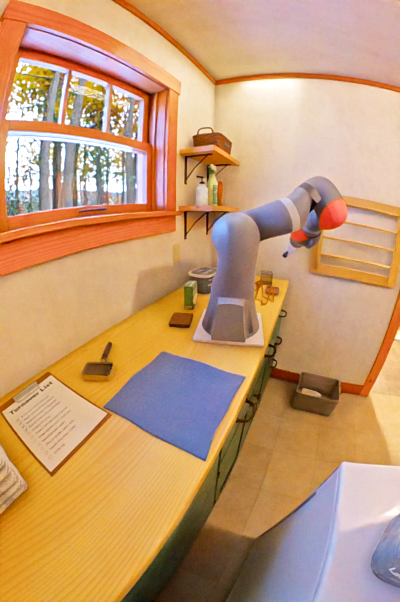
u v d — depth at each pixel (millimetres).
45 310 597
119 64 529
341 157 1093
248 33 608
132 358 710
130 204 956
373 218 1141
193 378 630
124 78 648
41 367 593
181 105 966
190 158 1196
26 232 455
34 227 475
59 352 664
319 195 715
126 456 379
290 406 1557
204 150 1021
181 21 518
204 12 454
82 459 347
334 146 1083
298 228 754
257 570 336
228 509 839
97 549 174
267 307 1114
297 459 1112
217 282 794
